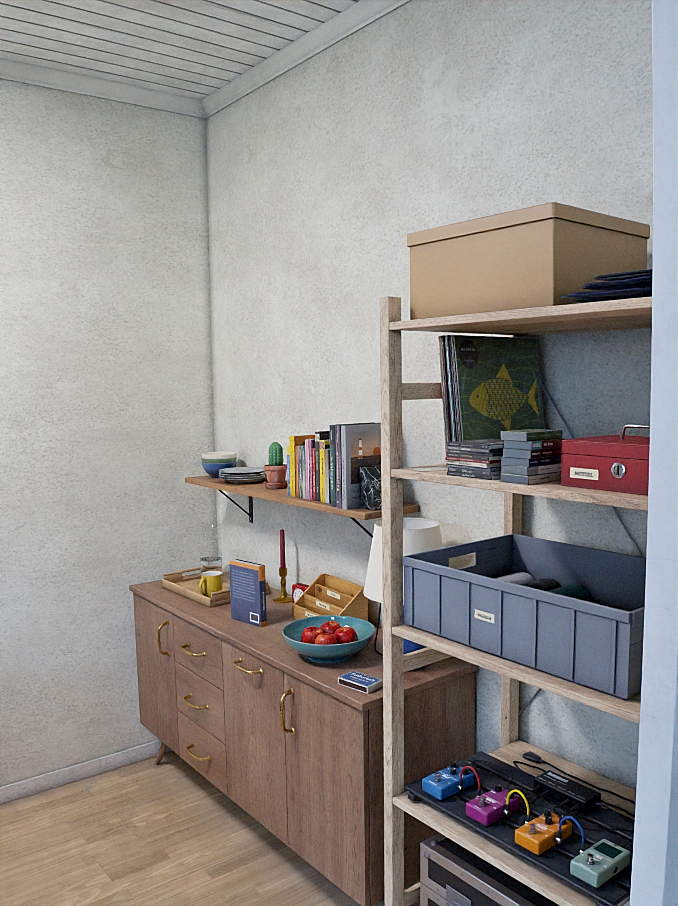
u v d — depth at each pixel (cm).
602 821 169.0
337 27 255.4
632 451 134.9
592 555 186.7
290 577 308.0
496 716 225.3
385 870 191.9
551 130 195.0
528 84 199.3
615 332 185.3
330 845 220.1
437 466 184.3
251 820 289.2
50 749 312.2
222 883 251.3
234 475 299.3
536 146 199.1
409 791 185.8
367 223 254.9
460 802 178.9
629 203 179.4
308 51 270.7
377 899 211.3
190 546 346.2
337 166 265.2
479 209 216.3
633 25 174.2
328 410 279.7
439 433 235.8
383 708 187.8
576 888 150.8
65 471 308.9
